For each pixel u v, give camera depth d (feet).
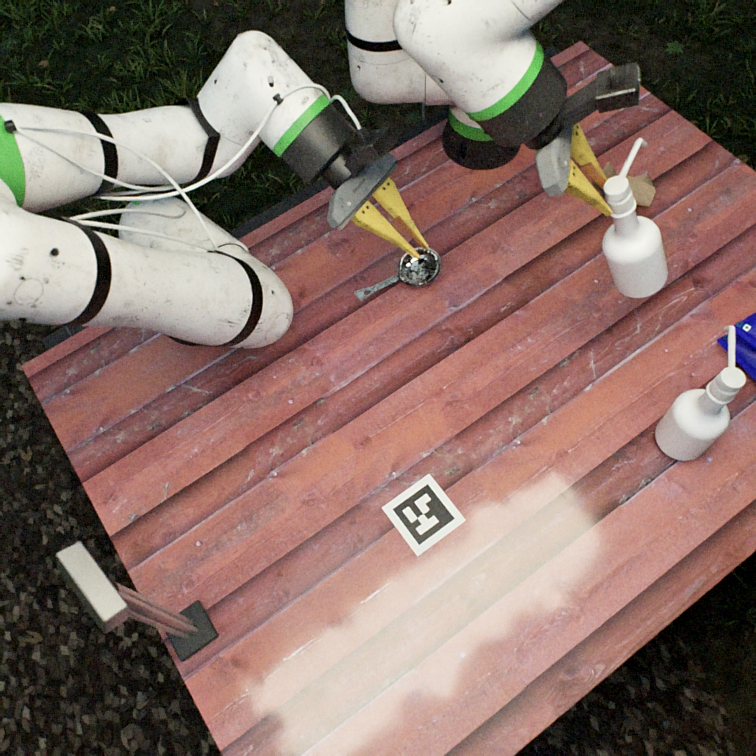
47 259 2.095
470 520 3.423
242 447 3.681
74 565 2.272
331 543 3.418
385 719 3.051
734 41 8.046
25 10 9.068
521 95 2.410
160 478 3.633
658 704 5.035
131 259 2.441
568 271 4.042
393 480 3.542
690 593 3.201
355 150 2.958
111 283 2.335
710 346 3.763
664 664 5.152
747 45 8.002
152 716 5.231
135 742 5.160
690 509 3.374
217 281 2.844
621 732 4.972
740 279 3.940
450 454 3.585
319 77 8.247
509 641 3.161
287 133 3.032
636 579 3.245
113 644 5.481
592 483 3.465
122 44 8.764
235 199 7.480
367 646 3.192
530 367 3.779
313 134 3.033
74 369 3.969
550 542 3.348
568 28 8.294
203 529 3.494
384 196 3.276
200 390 3.852
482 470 3.534
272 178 7.583
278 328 3.279
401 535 3.412
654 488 3.433
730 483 3.418
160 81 8.404
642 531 3.342
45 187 2.582
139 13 8.831
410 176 4.451
